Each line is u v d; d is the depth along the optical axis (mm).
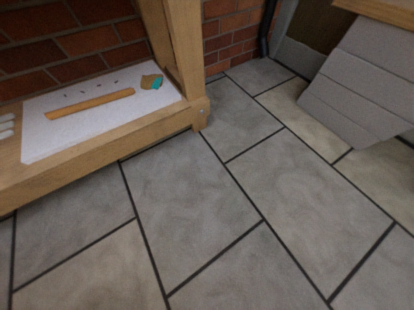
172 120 517
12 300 429
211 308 415
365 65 509
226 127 748
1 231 521
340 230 508
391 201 554
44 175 403
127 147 497
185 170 630
